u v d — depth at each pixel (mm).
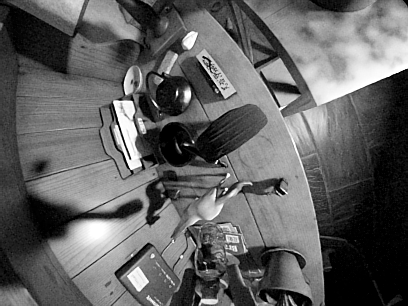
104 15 514
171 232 380
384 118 417
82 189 228
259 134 236
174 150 336
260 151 243
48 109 202
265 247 279
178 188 404
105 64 326
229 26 803
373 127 477
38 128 176
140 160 352
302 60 158
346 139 610
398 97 325
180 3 239
